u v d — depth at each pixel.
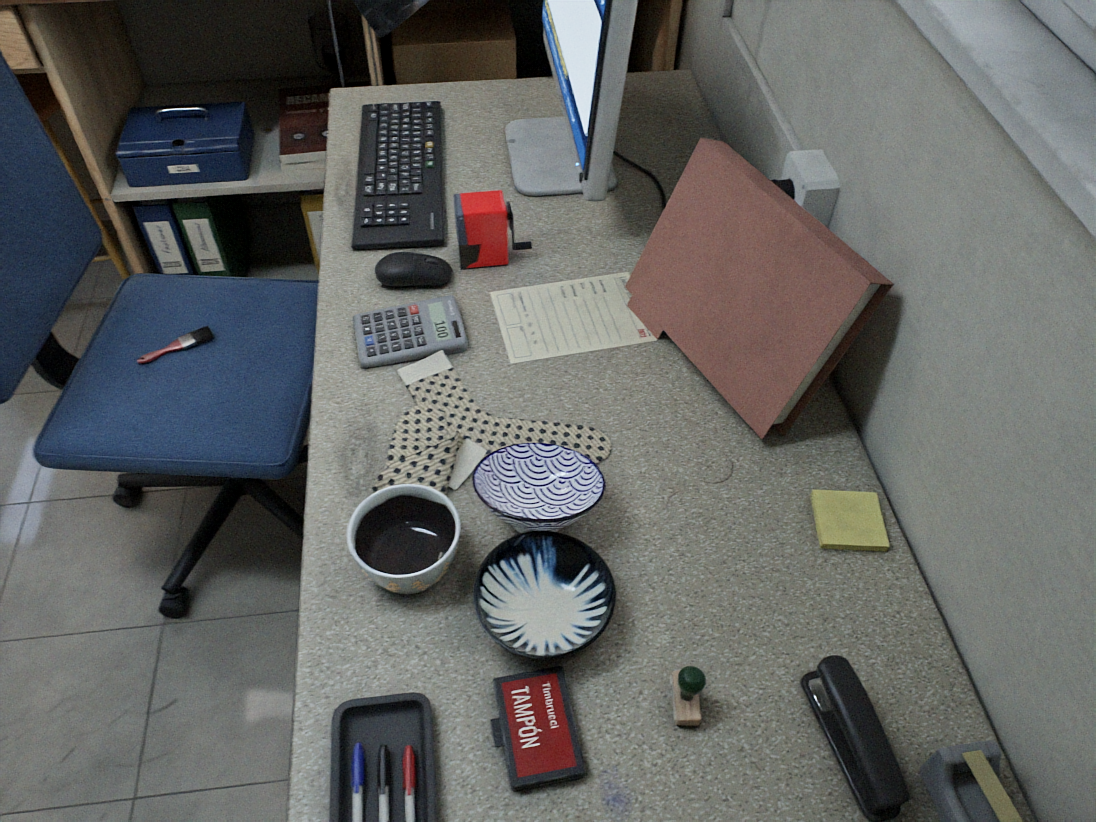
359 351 1.191
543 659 0.875
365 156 1.484
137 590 1.794
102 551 1.852
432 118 1.552
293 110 2.019
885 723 0.880
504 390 1.164
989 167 0.824
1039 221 0.761
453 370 1.180
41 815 1.512
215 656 1.704
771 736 0.871
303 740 0.862
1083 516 0.738
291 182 1.913
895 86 0.979
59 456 1.447
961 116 0.861
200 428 1.467
